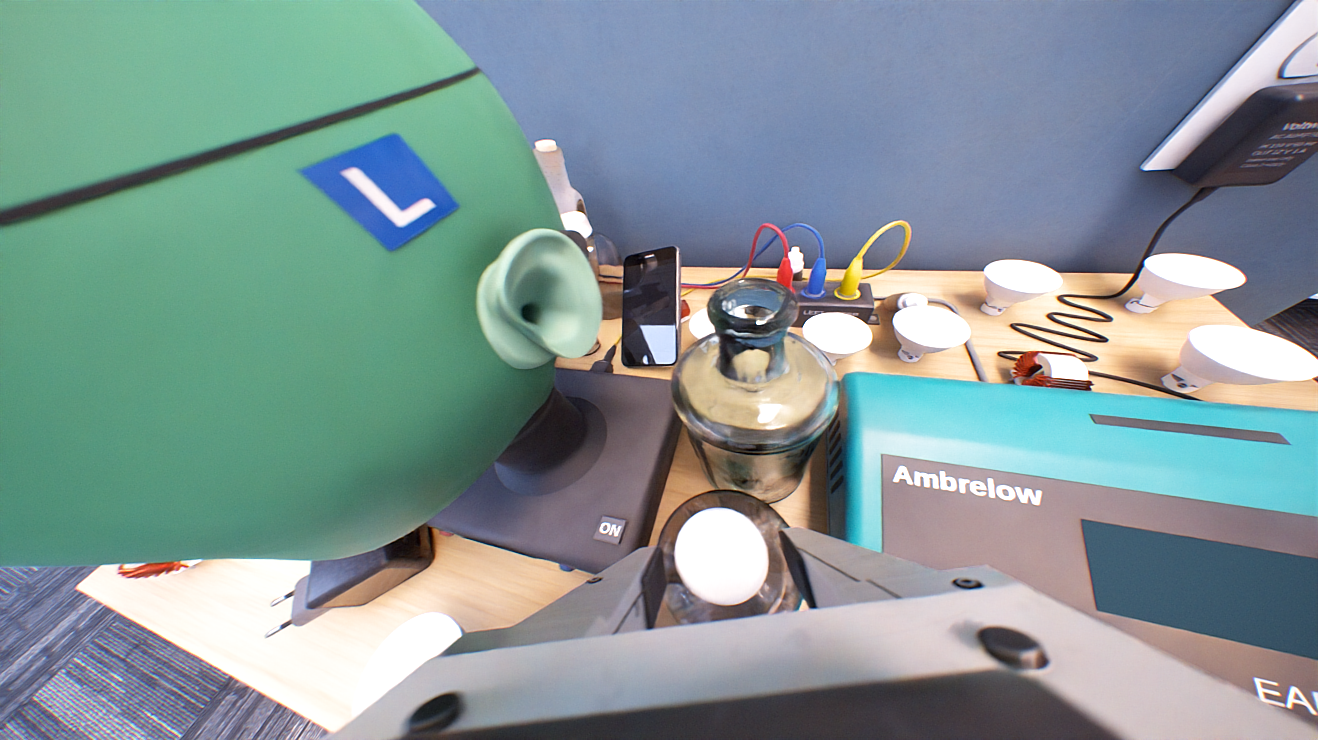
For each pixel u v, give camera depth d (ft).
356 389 0.239
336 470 0.250
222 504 0.211
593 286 0.420
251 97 0.180
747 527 0.366
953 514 0.508
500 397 0.377
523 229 0.368
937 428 0.561
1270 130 0.677
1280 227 0.904
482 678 0.164
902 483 0.536
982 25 0.720
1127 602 0.436
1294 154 0.697
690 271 1.437
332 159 0.209
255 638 0.719
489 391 0.355
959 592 0.178
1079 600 0.447
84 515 0.175
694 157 1.085
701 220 1.276
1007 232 1.069
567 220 0.997
